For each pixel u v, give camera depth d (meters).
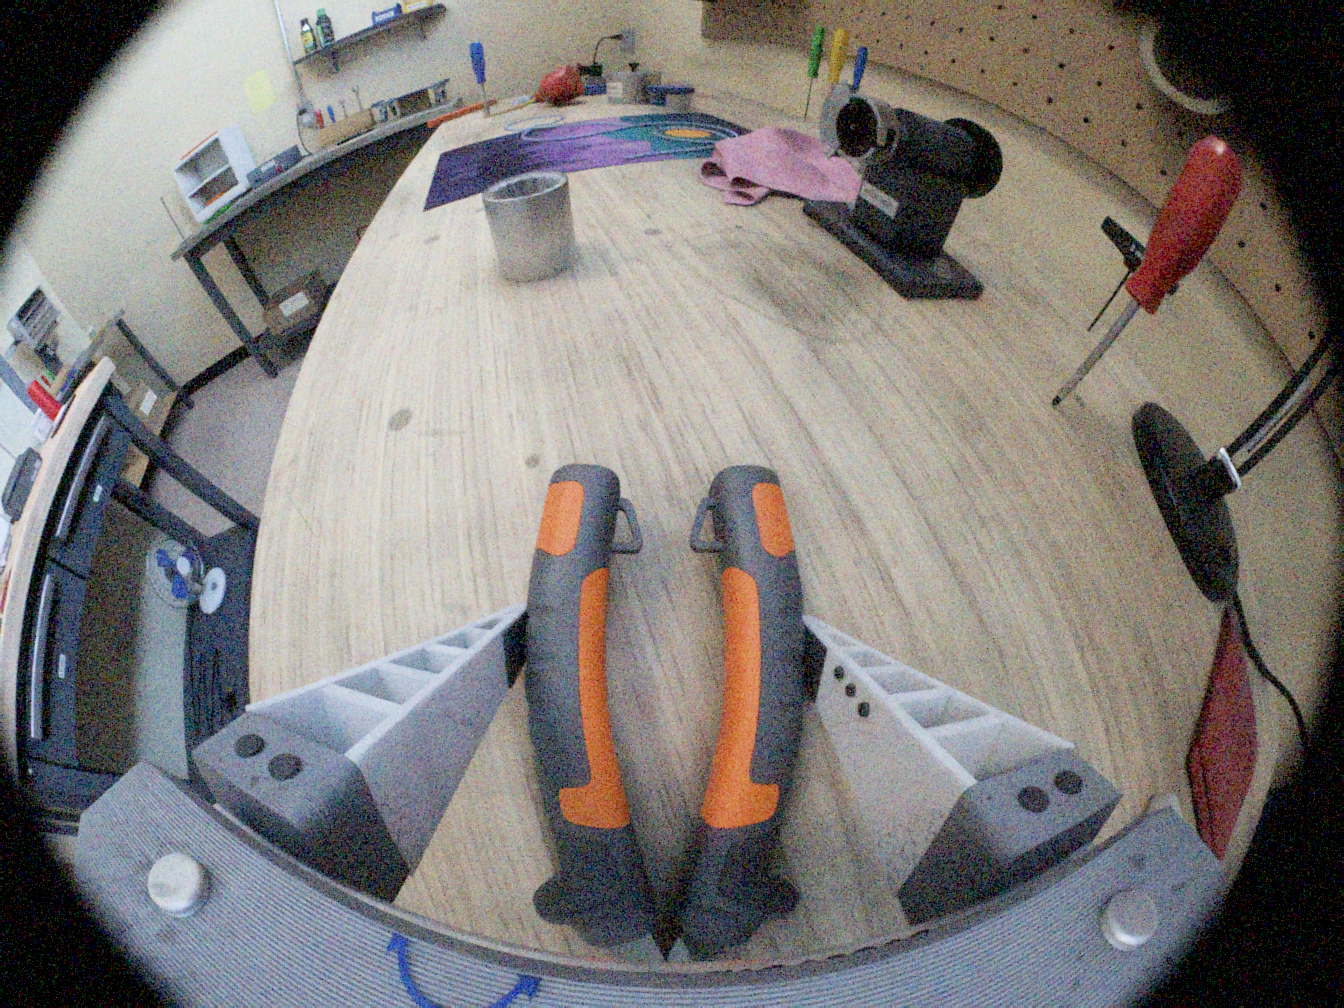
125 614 0.487
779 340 0.173
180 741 0.540
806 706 0.102
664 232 0.224
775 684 0.083
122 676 0.410
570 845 0.068
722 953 0.067
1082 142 0.154
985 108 0.246
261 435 1.315
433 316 0.186
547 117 0.482
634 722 0.101
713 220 0.236
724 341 0.171
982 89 0.221
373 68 0.809
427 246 0.232
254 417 1.374
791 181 0.274
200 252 0.800
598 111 0.489
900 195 0.176
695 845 0.074
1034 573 0.118
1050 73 0.130
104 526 0.458
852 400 0.156
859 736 0.061
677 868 0.081
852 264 0.215
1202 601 0.099
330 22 0.495
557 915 0.059
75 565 0.236
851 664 0.071
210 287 0.942
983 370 0.173
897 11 0.229
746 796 0.072
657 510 0.131
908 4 0.207
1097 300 0.244
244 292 1.326
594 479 0.102
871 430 0.149
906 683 0.065
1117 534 0.125
